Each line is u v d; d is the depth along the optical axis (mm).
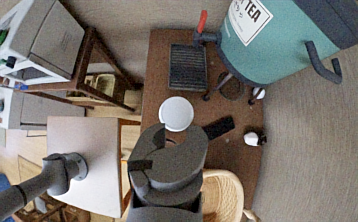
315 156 144
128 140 1226
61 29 277
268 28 108
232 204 276
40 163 1278
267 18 99
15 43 150
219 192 327
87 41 403
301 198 147
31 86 408
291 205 168
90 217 1131
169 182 82
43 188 187
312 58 68
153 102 394
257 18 113
